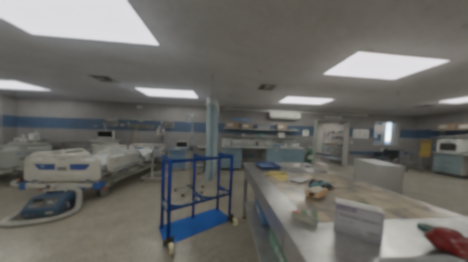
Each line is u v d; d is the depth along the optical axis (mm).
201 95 3609
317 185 880
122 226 1520
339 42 1487
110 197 2193
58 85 3117
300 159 4213
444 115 4568
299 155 4436
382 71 2081
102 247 1235
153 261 1112
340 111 4893
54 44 1649
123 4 1107
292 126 4756
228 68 2125
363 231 447
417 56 1692
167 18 1237
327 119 4872
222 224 1598
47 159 1935
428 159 4885
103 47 1682
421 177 3879
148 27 1347
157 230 1471
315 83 2620
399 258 347
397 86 2662
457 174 3894
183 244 1293
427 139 4930
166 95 3673
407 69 2004
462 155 3836
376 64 1892
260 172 1269
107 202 2034
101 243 1279
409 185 3161
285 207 648
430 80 2361
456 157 3922
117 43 1600
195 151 4469
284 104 4361
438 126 4492
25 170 1914
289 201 709
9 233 1373
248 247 1277
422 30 1297
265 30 1346
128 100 4184
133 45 1629
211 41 1524
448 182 3471
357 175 2931
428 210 652
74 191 1840
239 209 1935
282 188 884
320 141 7238
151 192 2420
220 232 1466
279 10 1130
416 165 4819
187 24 1298
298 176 1166
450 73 2100
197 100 4142
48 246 1231
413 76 2230
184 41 1536
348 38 1425
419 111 4877
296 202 698
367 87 2753
